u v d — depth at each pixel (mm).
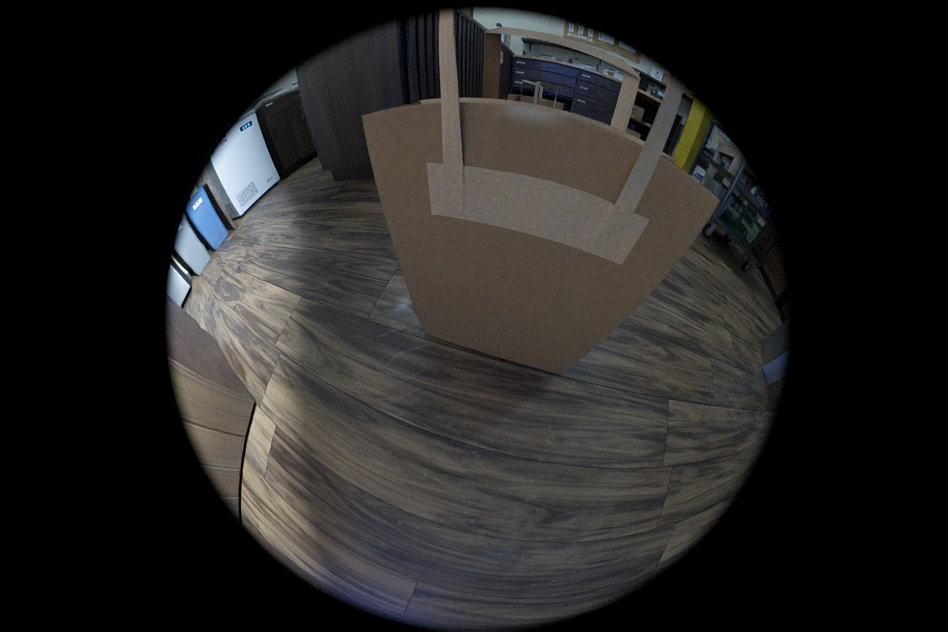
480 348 360
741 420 246
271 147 734
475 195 135
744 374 320
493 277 204
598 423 309
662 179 75
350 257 485
